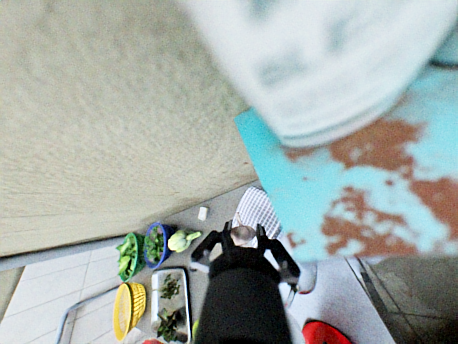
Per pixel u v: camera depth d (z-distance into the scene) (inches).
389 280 26.39
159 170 10.18
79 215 15.79
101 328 37.03
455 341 21.06
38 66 3.48
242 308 3.32
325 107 2.30
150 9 3.05
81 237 31.54
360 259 29.01
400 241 2.63
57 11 2.79
